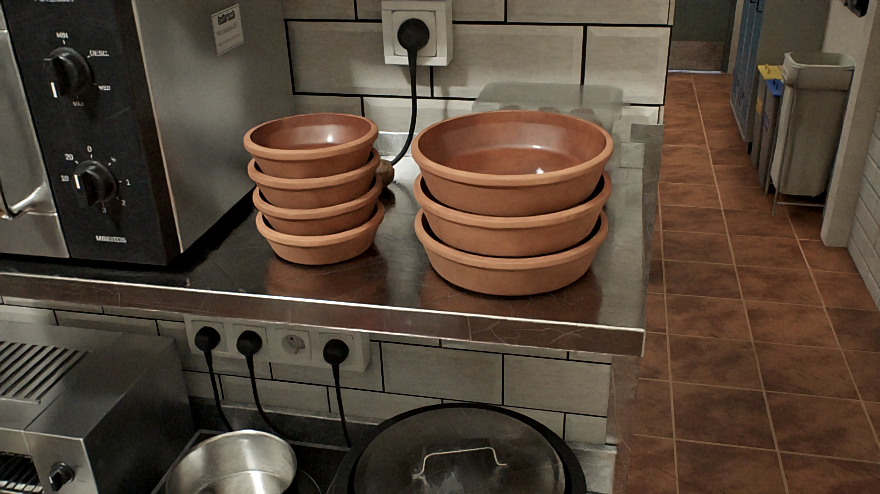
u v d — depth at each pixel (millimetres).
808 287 3612
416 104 1049
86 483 1149
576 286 796
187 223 855
